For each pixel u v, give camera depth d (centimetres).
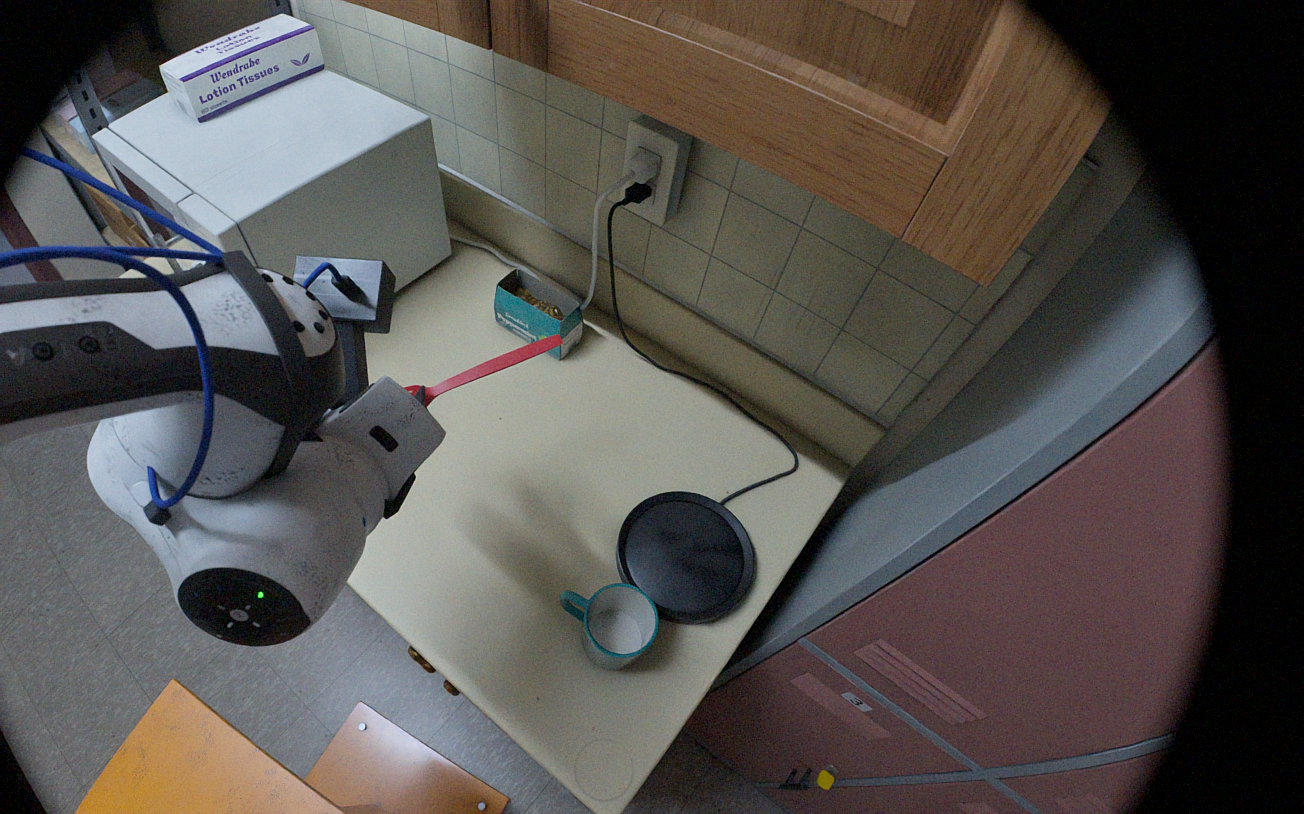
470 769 140.2
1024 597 39.2
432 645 67.6
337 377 30.7
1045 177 23.3
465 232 105.5
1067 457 30.1
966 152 25.0
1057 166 22.6
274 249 71.4
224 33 115.0
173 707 64.3
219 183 68.6
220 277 26.5
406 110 78.6
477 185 96.5
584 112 72.2
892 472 72.7
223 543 28.8
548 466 80.9
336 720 143.8
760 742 106.6
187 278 25.4
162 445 27.6
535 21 35.2
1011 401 42.0
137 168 70.8
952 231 28.1
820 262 65.6
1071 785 49.6
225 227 64.3
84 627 149.7
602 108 70.0
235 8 105.1
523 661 67.3
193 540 28.5
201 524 29.2
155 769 60.5
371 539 73.9
